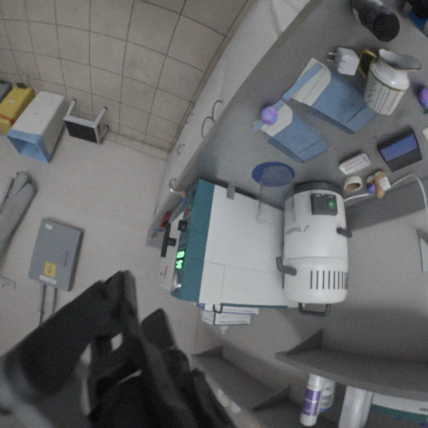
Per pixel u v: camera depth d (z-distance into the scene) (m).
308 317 0.747
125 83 1.268
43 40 0.787
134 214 1.762
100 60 1.055
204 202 0.642
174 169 1.278
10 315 0.956
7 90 1.034
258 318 1.041
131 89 1.325
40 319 1.081
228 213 0.675
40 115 1.170
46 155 1.318
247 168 0.593
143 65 1.126
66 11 0.654
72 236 1.352
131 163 1.862
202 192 0.648
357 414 0.292
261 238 0.715
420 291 0.368
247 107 0.381
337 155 0.456
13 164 1.236
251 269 0.662
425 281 0.362
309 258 0.519
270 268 0.701
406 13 0.109
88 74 1.155
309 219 0.559
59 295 1.254
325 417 0.464
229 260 0.631
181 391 0.071
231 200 0.694
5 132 1.088
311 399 0.406
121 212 1.707
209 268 0.592
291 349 0.571
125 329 0.067
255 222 0.720
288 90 0.320
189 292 0.544
